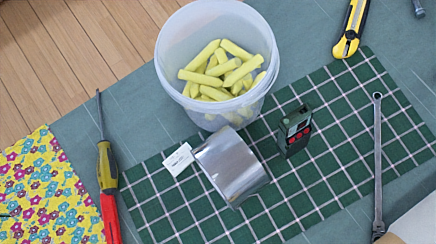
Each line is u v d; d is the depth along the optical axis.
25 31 2.103
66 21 2.110
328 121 0.942
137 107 0.976
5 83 2.018
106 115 0.974
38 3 2.152
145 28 2.076
